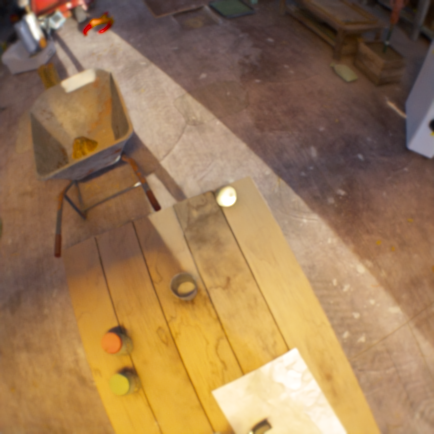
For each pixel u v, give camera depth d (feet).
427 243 5.937
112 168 7.297
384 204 6.446
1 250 6.442
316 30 9.232
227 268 3.378
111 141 6.265
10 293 5.921
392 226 6.190
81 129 6.399
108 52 9.913
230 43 9.538
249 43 9.494
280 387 2.754
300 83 8.374
